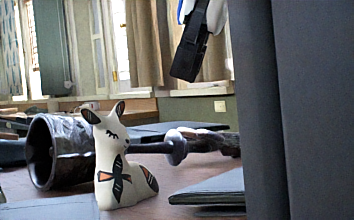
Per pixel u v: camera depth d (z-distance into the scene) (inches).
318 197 3.86
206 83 133.57
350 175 3.61
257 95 4.29
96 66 190.48
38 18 207.62
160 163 26.60
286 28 3.95
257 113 4.30
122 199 17.95
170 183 21.26
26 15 232.71
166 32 143.27
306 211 3.97
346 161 3.62
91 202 15.71
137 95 155.80
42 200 16.69
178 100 141.76
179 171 23.79
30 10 229.51
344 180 3.65
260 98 4.28
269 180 4.30
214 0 31.75
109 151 18.09
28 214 14.73
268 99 4.27
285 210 4.29
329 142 3.73
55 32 194.91
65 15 195.14
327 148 3.75
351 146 3.58
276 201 4.30
